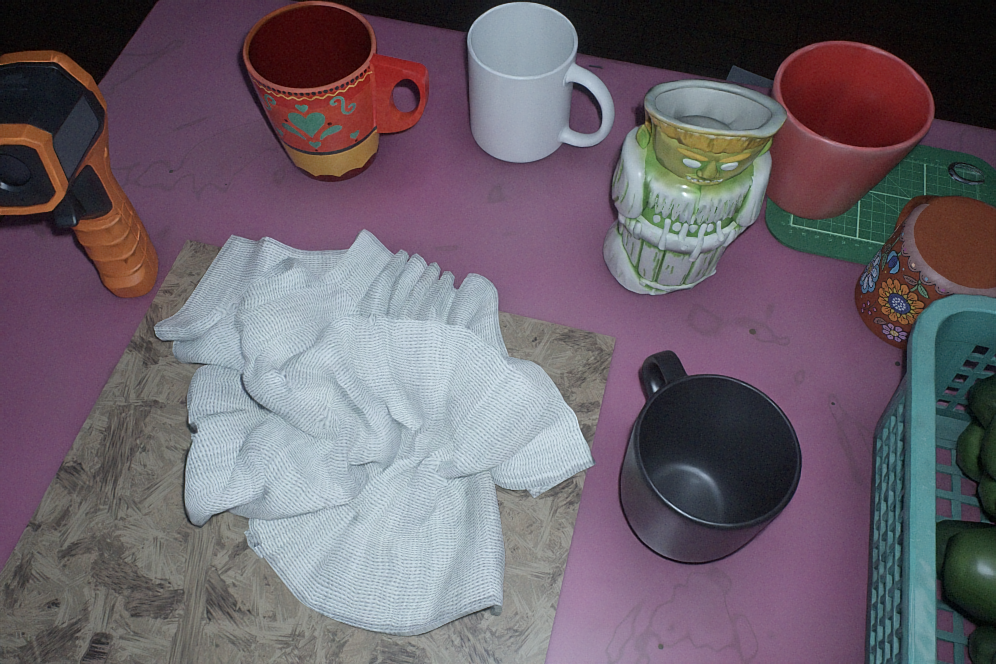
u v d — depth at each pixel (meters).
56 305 0.592
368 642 0.475
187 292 0.596
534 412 0.493
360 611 0.474
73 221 0.499
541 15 0.618
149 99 0.695
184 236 0.623
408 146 0.669
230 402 0.520
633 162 0.505
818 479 0.526
